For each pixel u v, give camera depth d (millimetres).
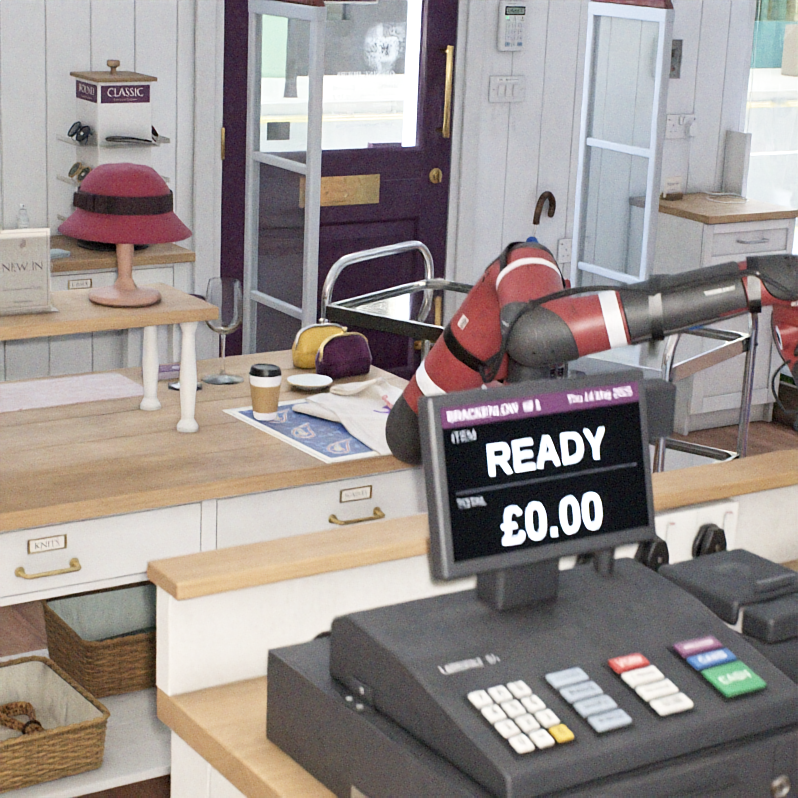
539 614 1816
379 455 3391
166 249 5169
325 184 5789
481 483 1733
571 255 6417
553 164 6282
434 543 1719
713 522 2365
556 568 1838
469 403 1725
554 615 1817
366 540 2099
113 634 3930
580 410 1798
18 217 5161
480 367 2913
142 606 3956
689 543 2350
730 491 2377
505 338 2718
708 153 6665
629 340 2701
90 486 3142
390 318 4485
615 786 1626
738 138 6640
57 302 3409
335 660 1807
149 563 2001
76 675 3698
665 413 1898
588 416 1803
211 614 2010
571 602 1849
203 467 3274
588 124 5652
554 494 1781
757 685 1749
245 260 5120
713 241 6226
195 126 5477
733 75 6636
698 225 6216
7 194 5218
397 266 6034
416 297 4792
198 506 3230
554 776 1597
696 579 2066
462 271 6159
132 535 3171
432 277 4977
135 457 3315
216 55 5466
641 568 1945
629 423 1831
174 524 3212
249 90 4987
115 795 3673
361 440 3467
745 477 2398
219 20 5442
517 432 1756
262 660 2064
